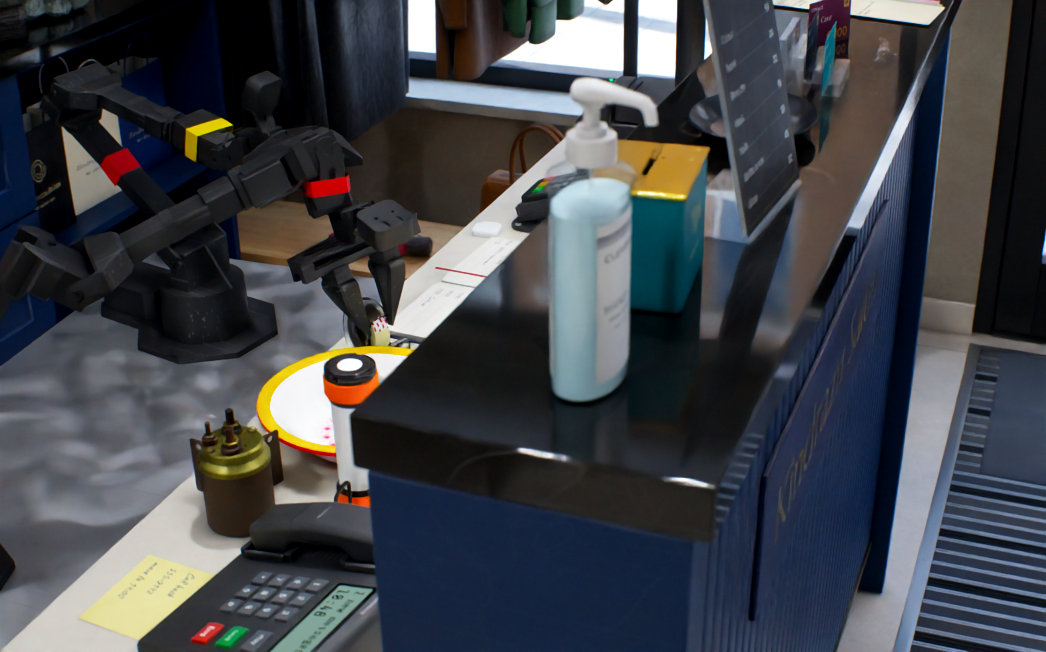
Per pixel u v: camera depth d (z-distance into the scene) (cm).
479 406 86.9
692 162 99.1
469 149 359.1
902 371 220.7
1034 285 318.5
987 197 312.1
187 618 113.9
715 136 125.6
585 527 83.0
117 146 202.3
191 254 195.6
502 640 89.5
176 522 131.6
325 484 137.3
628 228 84.9
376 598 111.1
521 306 99.3
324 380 124.7
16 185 238.1
